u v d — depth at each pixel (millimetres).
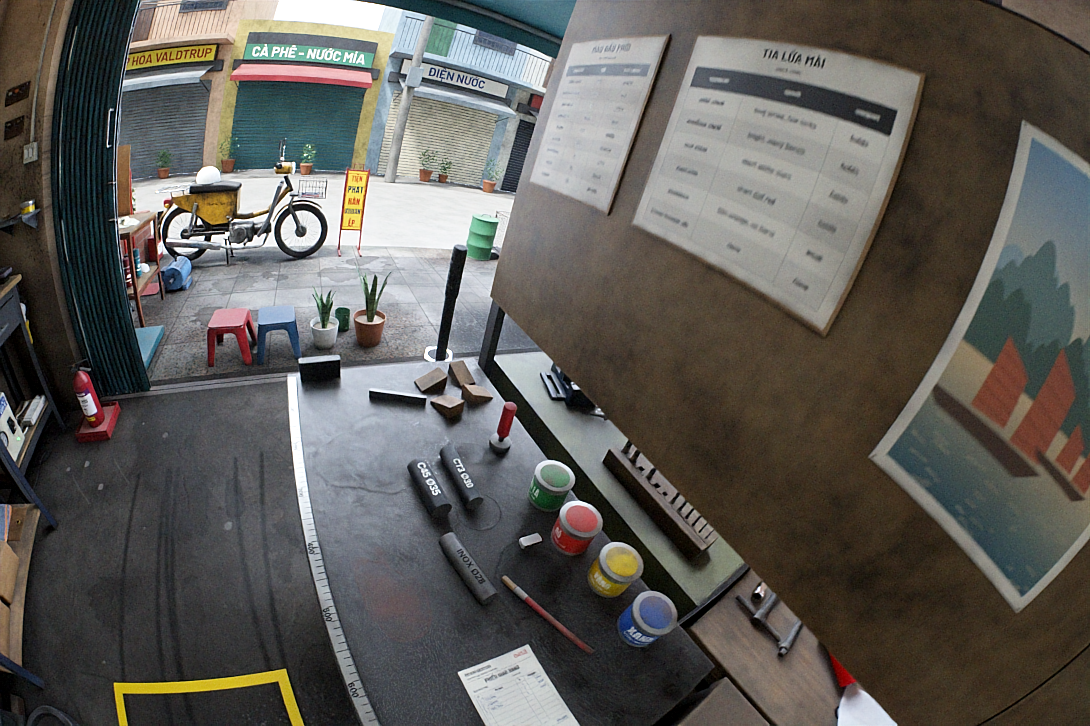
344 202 3277
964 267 191
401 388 767
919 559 228
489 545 526
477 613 429
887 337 265
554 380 951
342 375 739
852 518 297
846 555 298
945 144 175
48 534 463
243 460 1294
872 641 253
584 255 600
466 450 679
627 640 437
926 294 227
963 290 195
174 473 1065
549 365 1029
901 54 173
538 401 875
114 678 340
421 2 1973
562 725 322
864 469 289
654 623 418
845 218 279
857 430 296
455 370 844
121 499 824
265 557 1016
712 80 360
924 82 167
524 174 715
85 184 614
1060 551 90
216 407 1443
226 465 1232
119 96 540
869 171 247
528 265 732
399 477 579
